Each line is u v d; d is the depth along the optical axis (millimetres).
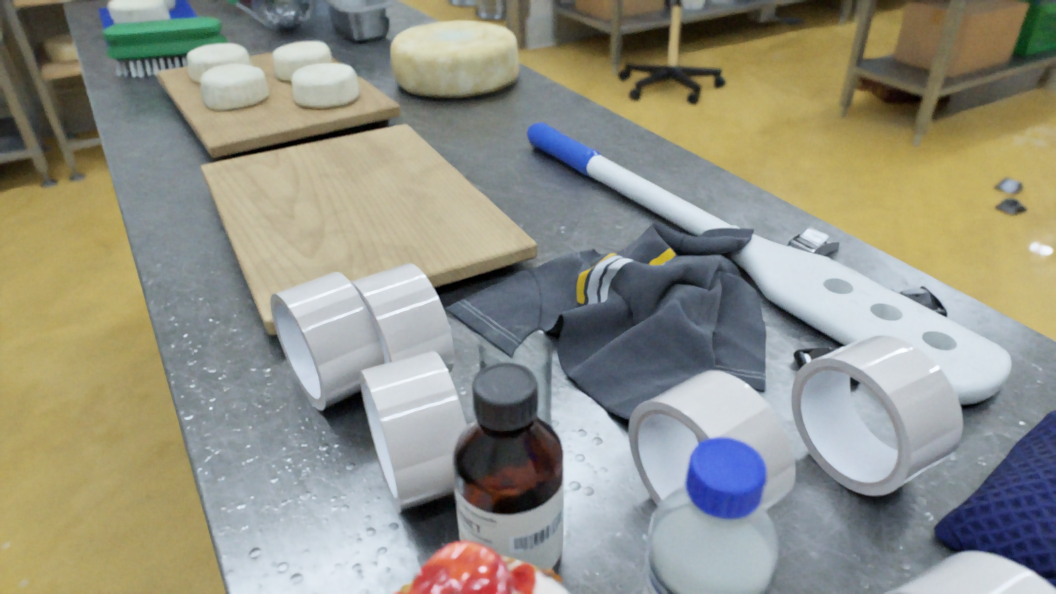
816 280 657
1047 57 3335
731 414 426
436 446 439
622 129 1023
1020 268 2339
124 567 1477
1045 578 421
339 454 529
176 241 783
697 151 3119
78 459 1719
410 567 451
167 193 878
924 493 493
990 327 642
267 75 1143
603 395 573
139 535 1541
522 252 709
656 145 976
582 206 837
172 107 1118
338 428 550
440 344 541
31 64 2706
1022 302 2186
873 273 715
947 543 455
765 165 2996
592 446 532
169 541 1527
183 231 801
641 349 591
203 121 987
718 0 4240
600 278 630
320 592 438
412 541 467
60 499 1622
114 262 2441
